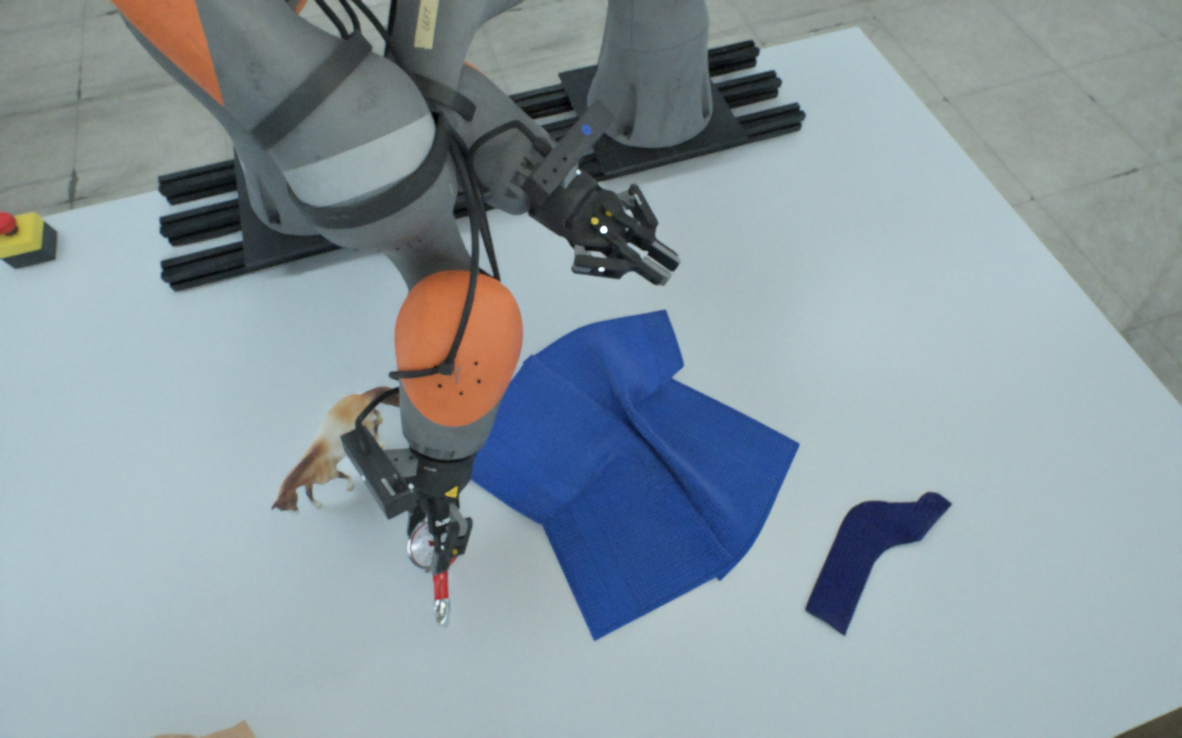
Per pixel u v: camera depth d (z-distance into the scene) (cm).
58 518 85.8
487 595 81.0
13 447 90.6
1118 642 78.2
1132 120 237.4
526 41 260.0
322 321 100.4
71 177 225.4
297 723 74.4
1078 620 79.4
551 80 248.8
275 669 77.1
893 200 111.8
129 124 237.9
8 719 74.6
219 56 41.9
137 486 87.9
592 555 83.1
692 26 97.0
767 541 84.1
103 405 93.7
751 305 101.6
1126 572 82.1
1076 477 88.1
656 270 66.2
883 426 91.7
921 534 83.0
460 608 80.3
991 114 239.1
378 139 46.8
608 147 111.8
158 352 97.8
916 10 268.8
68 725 74.3
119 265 105.7
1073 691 75.7
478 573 82.3
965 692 75.7
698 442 90.4
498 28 264.0
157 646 78.3
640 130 109.1
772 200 111.9
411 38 56.4
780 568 82.5
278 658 77.6
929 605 80.3
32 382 95.5
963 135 233.9
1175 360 189.5
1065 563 82.6
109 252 106.9
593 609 79.9
